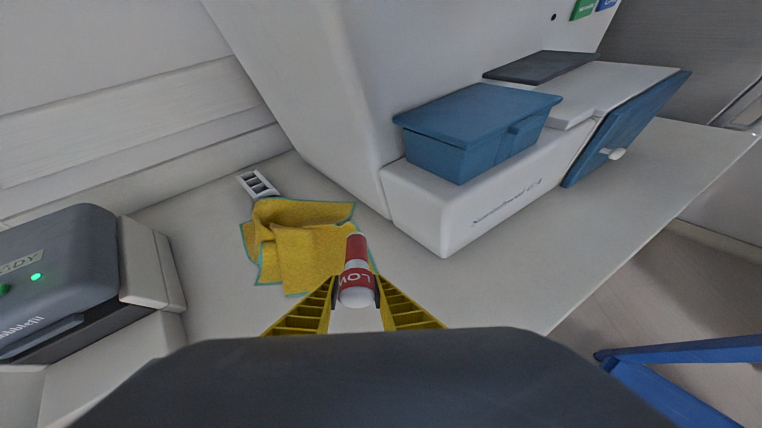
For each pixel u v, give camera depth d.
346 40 0.168
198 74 0.384
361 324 0.276
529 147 0.256
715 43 0.417
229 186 0.513
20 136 0.328
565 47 0.311
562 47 0.308
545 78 0.229
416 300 0.287
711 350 0.503
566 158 0.307
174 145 0.470
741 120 0.807
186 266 0.373
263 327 0.289
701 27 0.417
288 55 0.229
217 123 0.485
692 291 0.993
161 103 0.383
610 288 1.044
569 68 0.240
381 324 0.273
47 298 0.218
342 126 0.253
